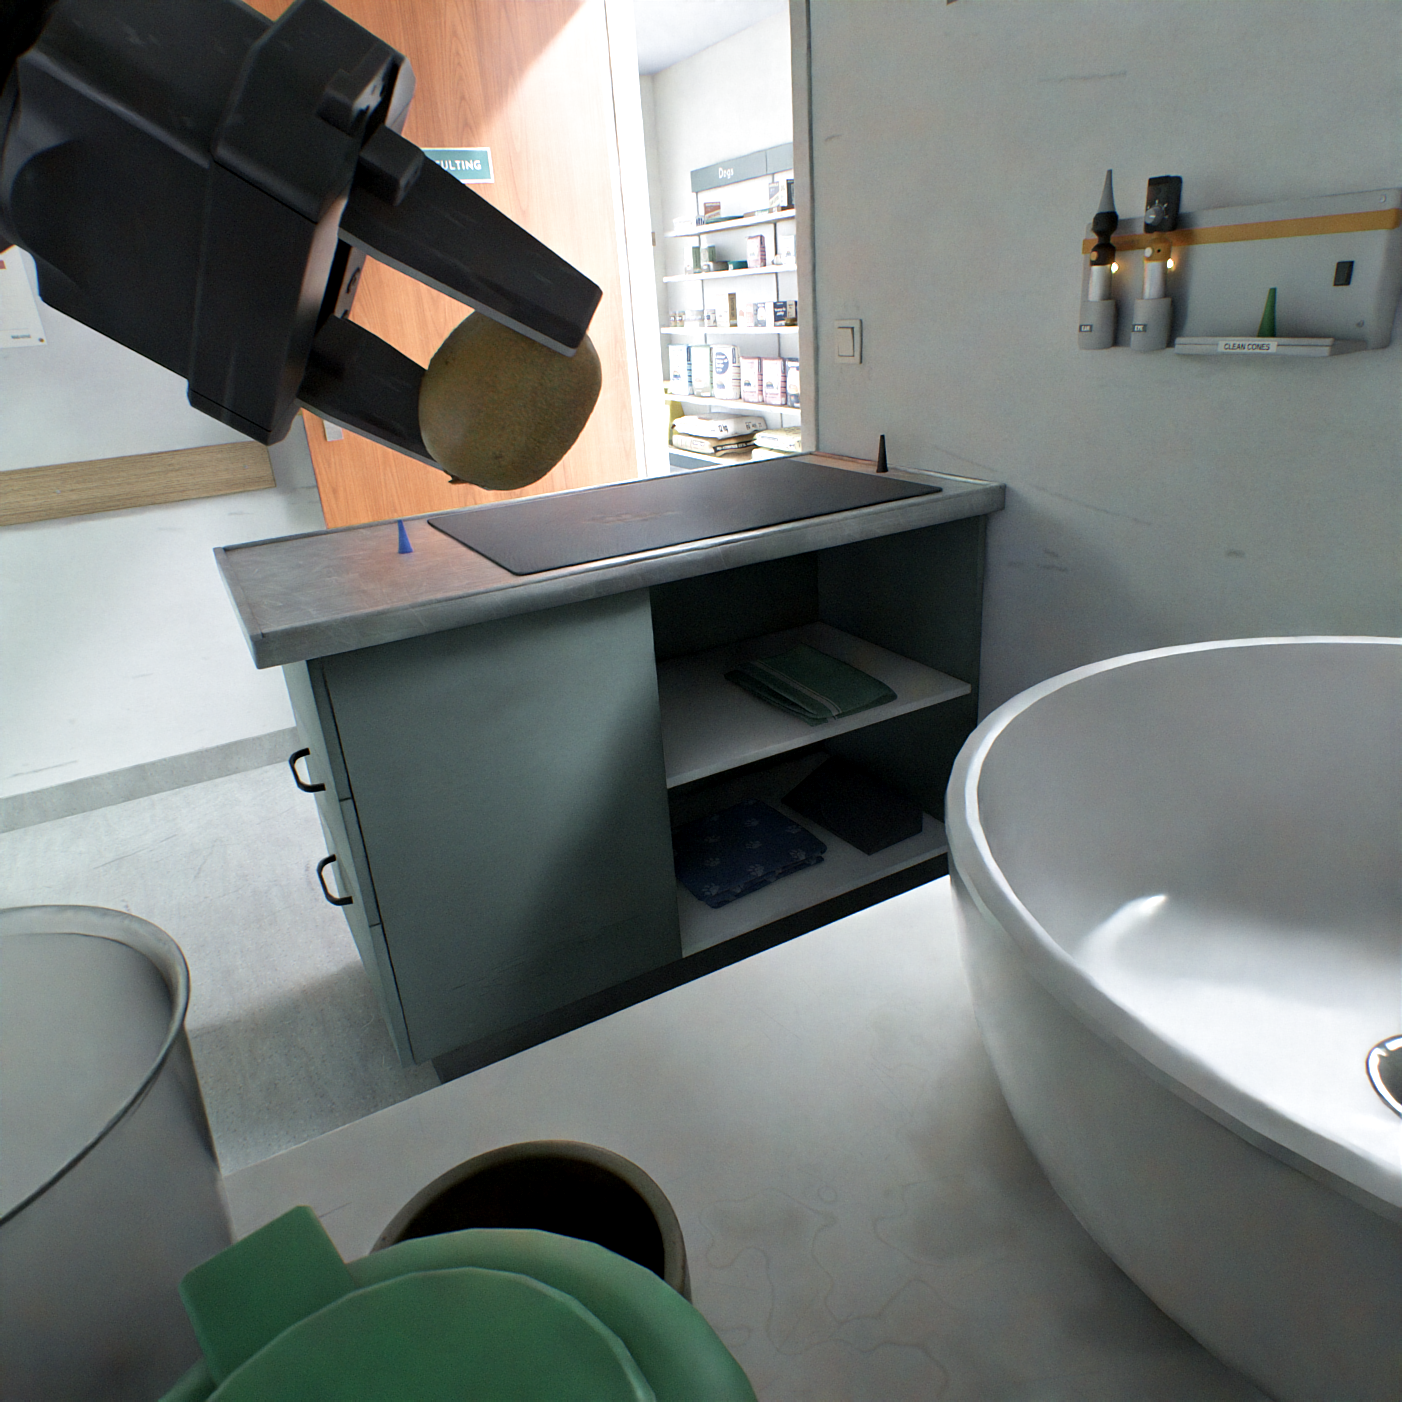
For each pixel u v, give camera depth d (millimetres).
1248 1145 229
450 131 2507
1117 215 1351
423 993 1515
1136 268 1368
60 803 2683
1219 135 1270
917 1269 351
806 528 1553
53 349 2375
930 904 553
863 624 2163
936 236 1741
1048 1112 305
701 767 1649
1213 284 1277
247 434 279
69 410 2428
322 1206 393
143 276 241
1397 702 500
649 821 1623
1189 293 1309
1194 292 1303
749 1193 385
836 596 2228
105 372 2439
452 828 1452
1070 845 489
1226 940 468
